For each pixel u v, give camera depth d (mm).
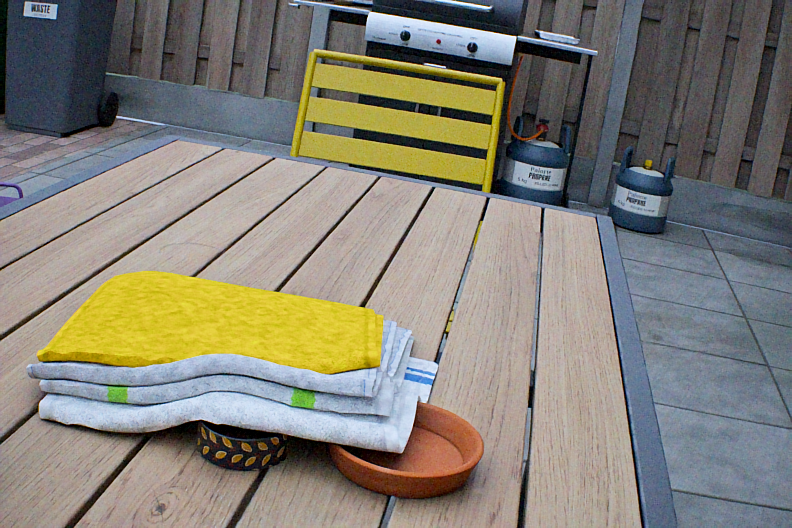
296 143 1973
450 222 1379
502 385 860
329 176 1538
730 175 4794
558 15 4750
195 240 1125
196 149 1588
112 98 5050
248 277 1030
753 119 4719
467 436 713
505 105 4149
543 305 1088
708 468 2294
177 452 660
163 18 5171
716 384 2845
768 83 4649
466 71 4100
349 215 1330
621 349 990
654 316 3393
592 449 761
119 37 5254
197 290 882
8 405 678
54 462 616
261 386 684
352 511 626
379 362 796
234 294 887
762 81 4653
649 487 710
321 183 1485
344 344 816
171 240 1111
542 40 4010
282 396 682
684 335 3240
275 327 827
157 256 1050
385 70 4174
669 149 4858
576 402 845
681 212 4911
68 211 1156
